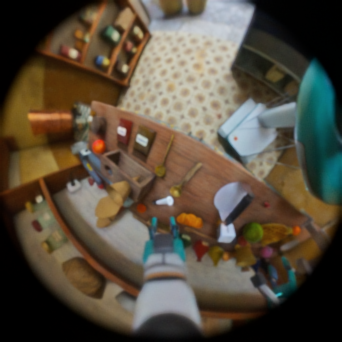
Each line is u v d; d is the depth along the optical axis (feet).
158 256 0.305
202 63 2.284
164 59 2.591
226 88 2.404
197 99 2.912
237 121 2.315
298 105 0.300
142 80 3.219
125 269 0.792
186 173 1.036
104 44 1.479
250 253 0.881
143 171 1.186
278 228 0.649
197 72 2.496
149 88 3.281
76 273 0.297
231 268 1.119
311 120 0.228
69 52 0.814
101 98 3.042
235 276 0.947
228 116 2.756
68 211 1.017
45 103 1.178
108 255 0.860
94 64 1.779
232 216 0.751
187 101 3.054
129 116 1.033
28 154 1.051
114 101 3.788
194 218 1.078
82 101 2.342
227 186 0.913
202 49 2.016
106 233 1.140
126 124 1.025
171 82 2.939
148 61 2.782
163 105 3.390
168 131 0.945
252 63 1.488
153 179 1.185
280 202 0.705
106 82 2.736
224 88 2.429
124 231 1.336
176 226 0.634
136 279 0.721
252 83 1.961
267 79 1.508
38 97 0.914
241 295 0.580
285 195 1.618
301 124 0.316
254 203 0.853
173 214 1.343
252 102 1.919
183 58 2.389
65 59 0.822
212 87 2.563
